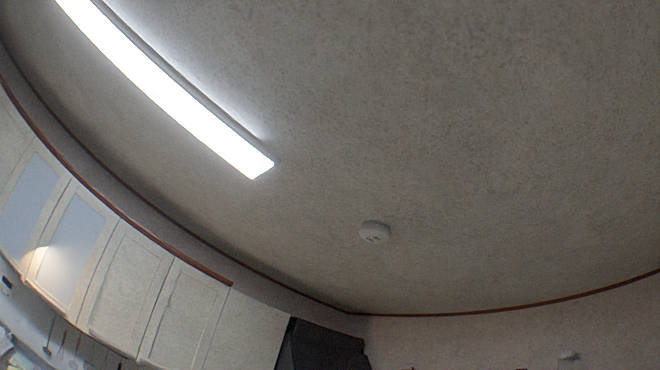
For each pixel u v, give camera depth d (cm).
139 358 85.6
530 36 37.0
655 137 39.9
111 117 84.5
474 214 76.5
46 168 78.7
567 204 64.3
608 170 51.6
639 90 34.9
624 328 82.8
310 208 94.1
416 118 55.9
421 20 40.5
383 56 47.1
